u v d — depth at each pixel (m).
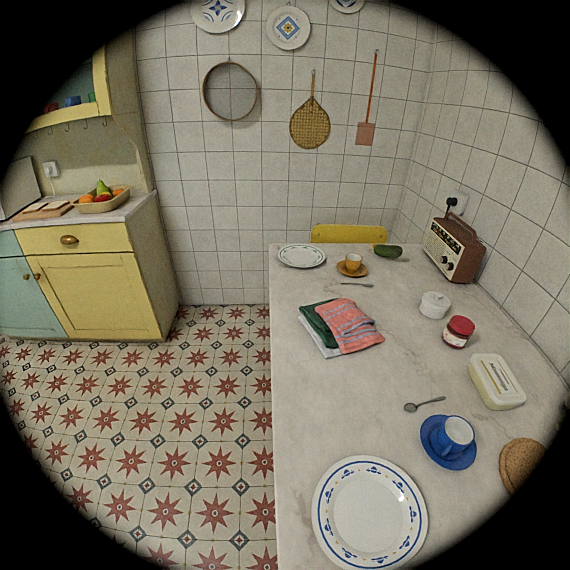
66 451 1.058
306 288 0.889
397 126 1.341
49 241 1.143
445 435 0.443
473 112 0.923
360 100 1.260
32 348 1.525
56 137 1.200
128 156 1.314
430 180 1.263
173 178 1.426
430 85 1.177
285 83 1.198
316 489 0.407
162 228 1.577
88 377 1.403
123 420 1.225
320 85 1.212
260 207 1.563
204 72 1.141
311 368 0.628
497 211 0.865
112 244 1.186
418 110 1.294
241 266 1.794
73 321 1.454
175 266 1.758
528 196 0.730
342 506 0.396
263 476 1.071
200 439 1.185
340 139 1.370
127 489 0.976
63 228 1.114
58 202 1.181
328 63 1.155
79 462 1.030
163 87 1.160
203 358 1.570
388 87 1.226
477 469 0.438
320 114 1.285
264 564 0.807
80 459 1.042
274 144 1.365
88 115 0.948
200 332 1.740
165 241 1.628
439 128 1.154
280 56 1.127
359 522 0.376
